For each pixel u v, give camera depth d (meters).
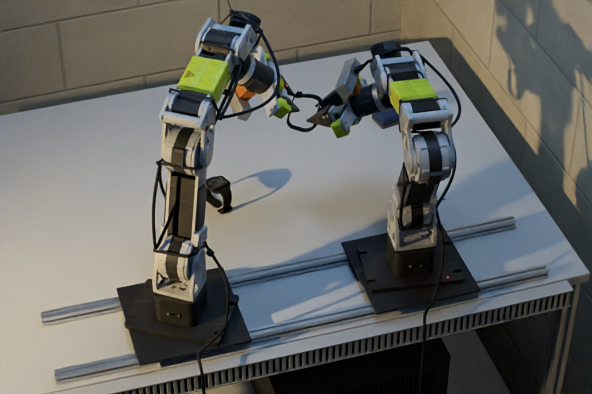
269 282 2.560
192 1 3.328
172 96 2.264
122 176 2.810
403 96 2.325
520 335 3.202
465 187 2.781
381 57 2.499
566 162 2.770
